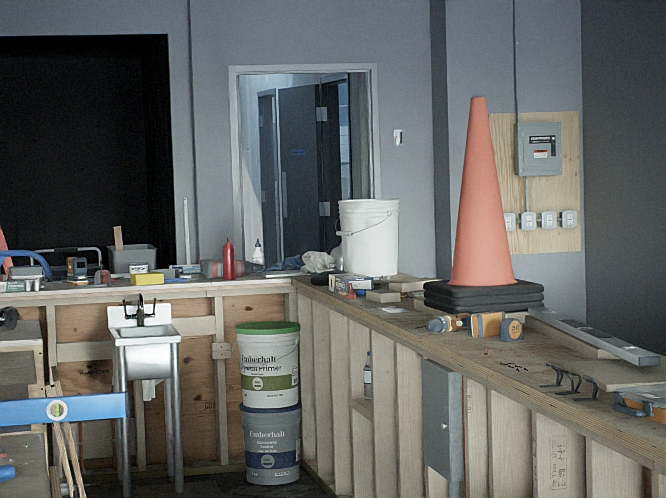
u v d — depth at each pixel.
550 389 3.811
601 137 9.109
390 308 5.682
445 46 9.181
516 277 9.372
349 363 6.079
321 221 11.938
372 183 9.510
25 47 10.781
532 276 9.395
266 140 14.911
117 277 7.324
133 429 7.129
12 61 10.767
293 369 6.865
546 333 4.798
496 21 9.222
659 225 8.352
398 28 9.444
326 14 9.334
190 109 9.185
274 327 6.861
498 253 5.246
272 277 7.170
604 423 3.365
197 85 9.064
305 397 7.165
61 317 7.052
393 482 5.739
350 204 7.017
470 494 4.519
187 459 7.238
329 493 6.604
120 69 10.945
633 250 8.719
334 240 11.959
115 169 10.988
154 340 6.542
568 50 9.342
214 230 9.151
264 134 14.902
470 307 5.150
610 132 8.969
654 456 3.116
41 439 3.267
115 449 7.079
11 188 10.830
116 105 10.957
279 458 6.844
